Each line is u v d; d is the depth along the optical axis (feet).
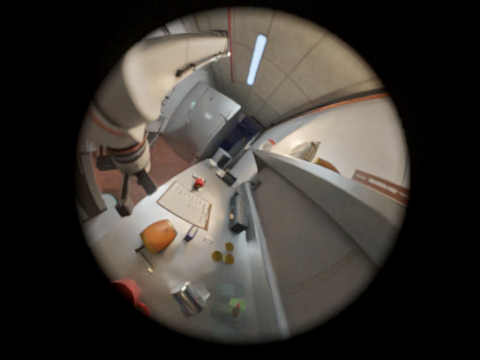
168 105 4.578
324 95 1.779
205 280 0.535
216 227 1.492
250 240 1.631
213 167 3.771
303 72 1.529
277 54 1.314
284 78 2.543
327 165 0.659
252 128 16.468
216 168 3.945
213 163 3.703
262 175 3.466
